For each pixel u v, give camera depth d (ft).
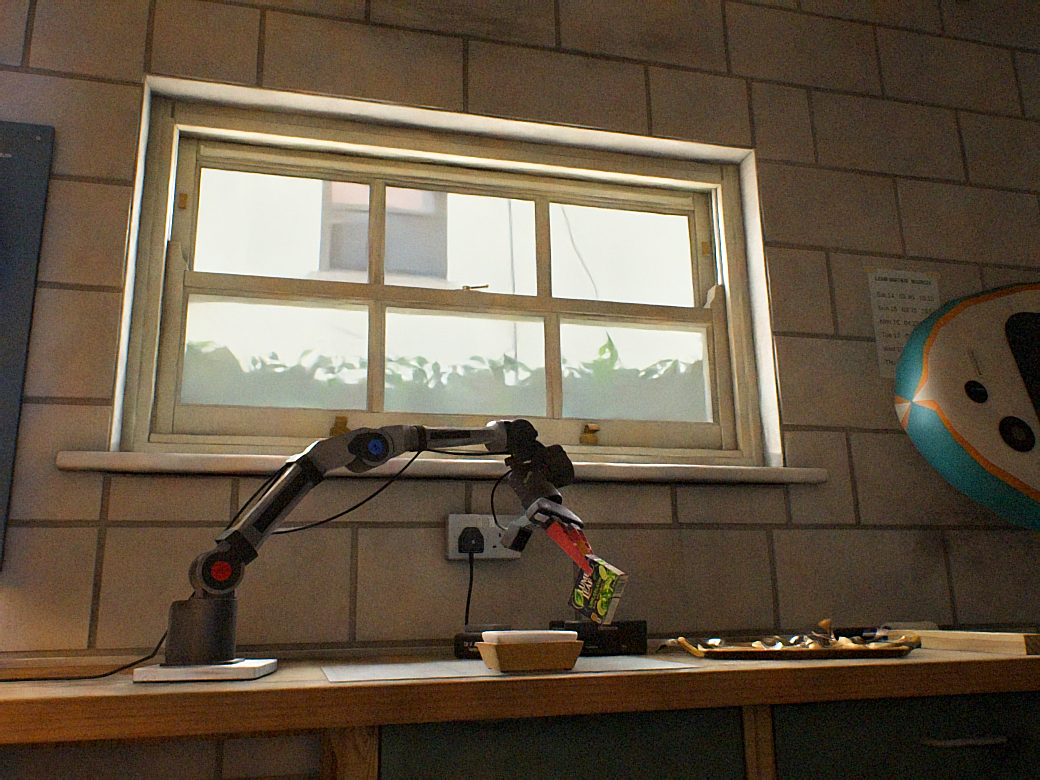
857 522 6.459
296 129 6.372
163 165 6.071
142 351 5.733
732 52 7.210
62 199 5.552
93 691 3.267
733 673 3.706
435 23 6.557
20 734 3.004
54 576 5.030
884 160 7.344
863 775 3.900
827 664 3.912
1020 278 7.412
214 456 5.273
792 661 4.148
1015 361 6.443
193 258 6.247
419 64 6.439
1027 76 8.016
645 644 4.977
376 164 6.739
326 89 6.200
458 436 4.667
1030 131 7.856
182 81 5.982
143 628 5.080
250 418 5.873
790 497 6.356
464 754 3.494
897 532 6.512
